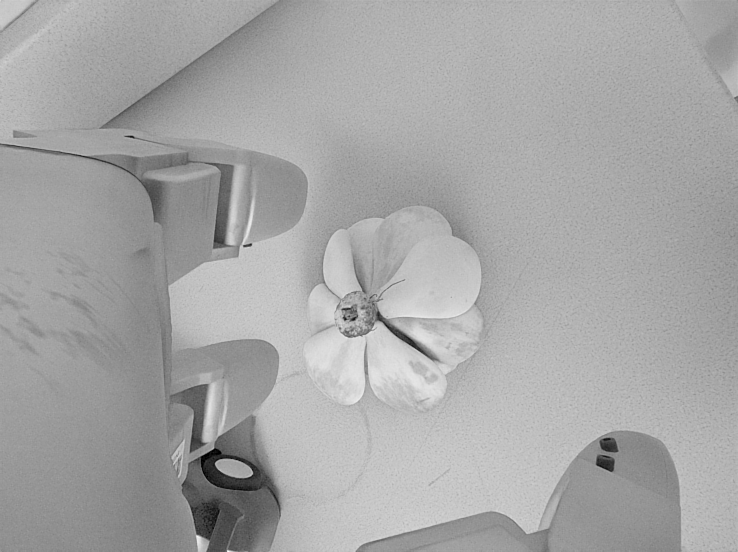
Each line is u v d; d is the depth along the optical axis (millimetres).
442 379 216
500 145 245
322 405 268
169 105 321
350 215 271
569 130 234
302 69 288
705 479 205
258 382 154
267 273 286
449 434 243
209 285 300
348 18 280
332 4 284
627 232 222
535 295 234
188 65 318
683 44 220
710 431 206
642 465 82
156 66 307
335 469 263
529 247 237
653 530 66
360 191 269
